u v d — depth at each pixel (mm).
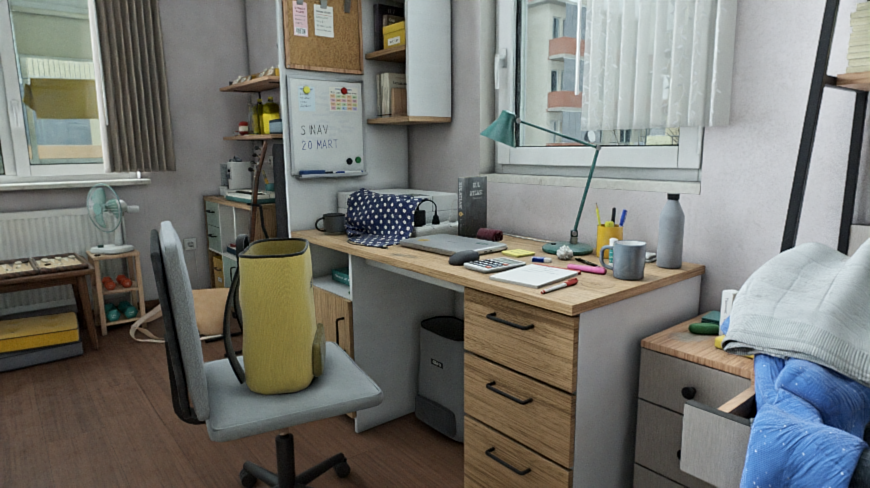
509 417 1421
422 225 2086
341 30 2315
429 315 2279
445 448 2011
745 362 1201
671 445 1318
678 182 1657
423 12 2193
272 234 3343
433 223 2129
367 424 2150
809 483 692
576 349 1241
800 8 1337
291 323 1387
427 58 2234
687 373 1265
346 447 2025
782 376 803
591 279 1421
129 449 2027
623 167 1853
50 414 2302
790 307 890
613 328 1324
